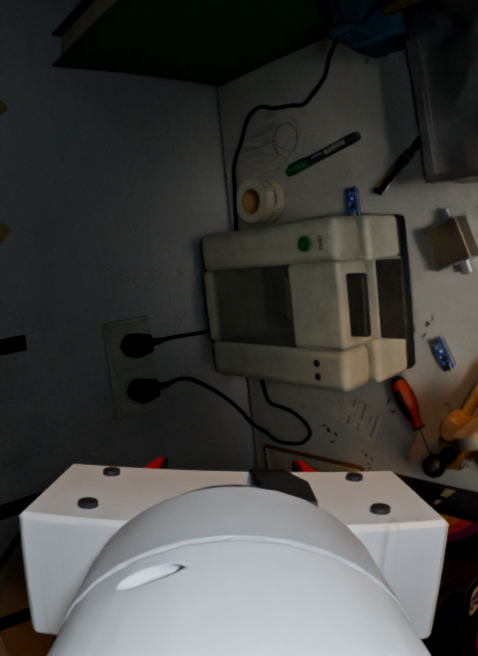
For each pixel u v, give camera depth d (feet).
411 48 1.609
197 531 0.286
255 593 0.212
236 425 3.047
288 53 2.350
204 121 2.836
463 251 1.798
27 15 2.080
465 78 1.524
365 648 0.179
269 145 2.576
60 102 2.251
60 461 2.307
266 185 2.503
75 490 0.486
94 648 0.184
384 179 2.050
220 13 1.834
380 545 0.421
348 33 1.731
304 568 0.246
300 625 0.187
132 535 0.316
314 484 0.542
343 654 0.170
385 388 2.286
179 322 2.761
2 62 2.031
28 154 2.165
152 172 2.620
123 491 0.495
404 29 1.669
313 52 2.251
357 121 2.153
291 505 0.342
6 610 2.071
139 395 2.464
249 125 2.658
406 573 0.422
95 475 0.541
